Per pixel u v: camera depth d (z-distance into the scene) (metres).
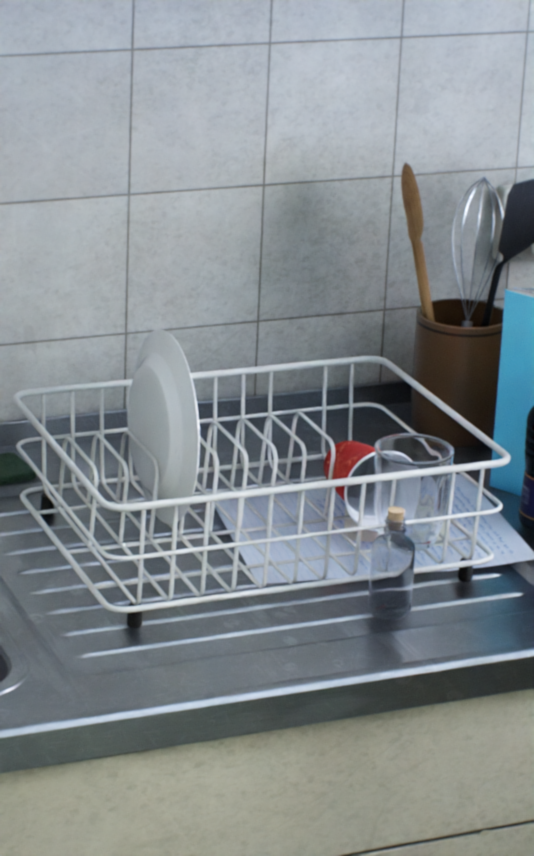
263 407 2.591
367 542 2.309
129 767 2.002
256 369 2.392
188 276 2.506
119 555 2.265
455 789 2.145
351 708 2.040
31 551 2.263
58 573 2.222
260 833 2.079
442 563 2.273
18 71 2.353
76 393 2.505
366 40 2.486
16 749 1.927
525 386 2.383
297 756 2.065
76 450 2.490
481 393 2.519
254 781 2.057
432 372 2.517
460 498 2.411
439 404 2.322
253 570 2.238
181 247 2.491
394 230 2.581
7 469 2.411
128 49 2.389
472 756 2.139
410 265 2.604
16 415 2.488
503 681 2.093
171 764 2.017
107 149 2.420
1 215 2.401
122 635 2.107
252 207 2.506
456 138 2.569
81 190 2.425
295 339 2.582
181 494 2.211
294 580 2.157
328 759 2.079
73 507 2.310
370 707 2.047
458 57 2.535
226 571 2.193
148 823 2.030
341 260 2.569
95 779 1.994
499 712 2.132
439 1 2.502
